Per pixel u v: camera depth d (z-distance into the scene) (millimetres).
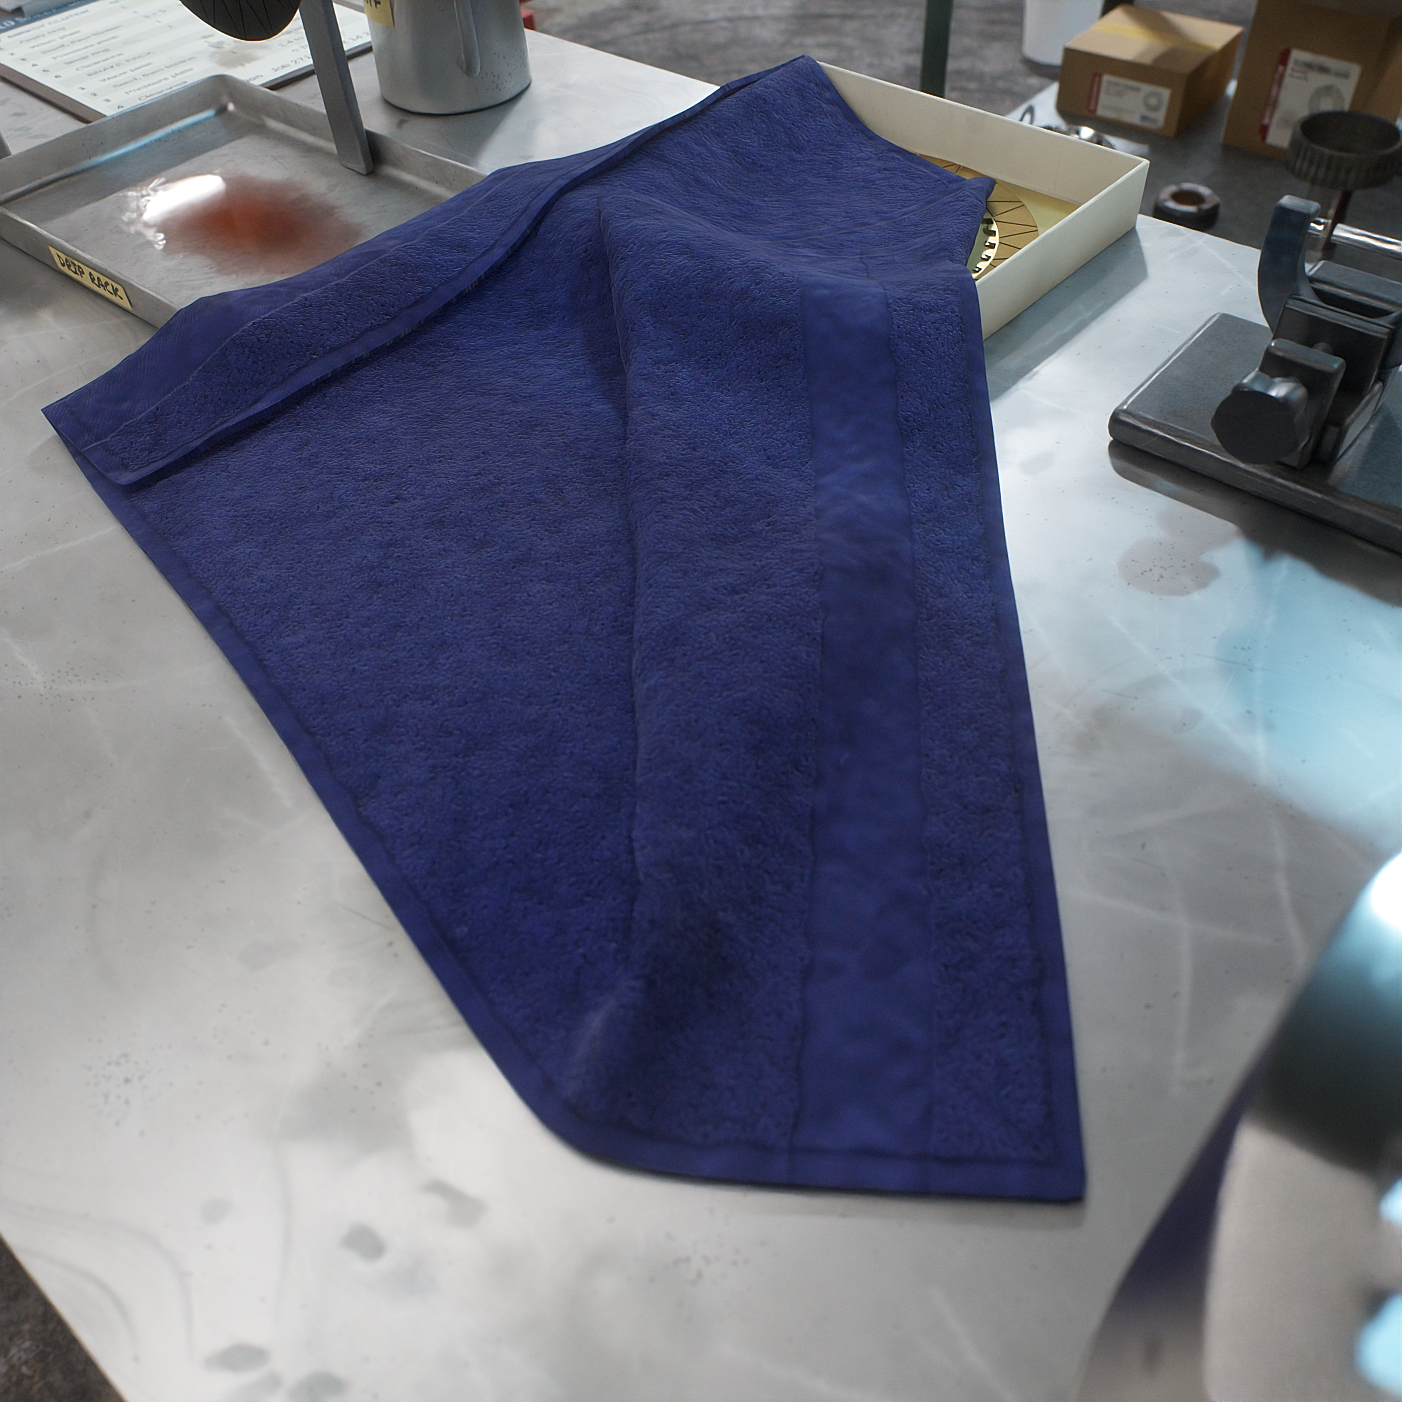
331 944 374
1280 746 408
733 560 460
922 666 433
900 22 3189
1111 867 380
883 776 402
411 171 699
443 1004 359
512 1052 344
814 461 499
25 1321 1161
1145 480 503
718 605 439
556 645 450
